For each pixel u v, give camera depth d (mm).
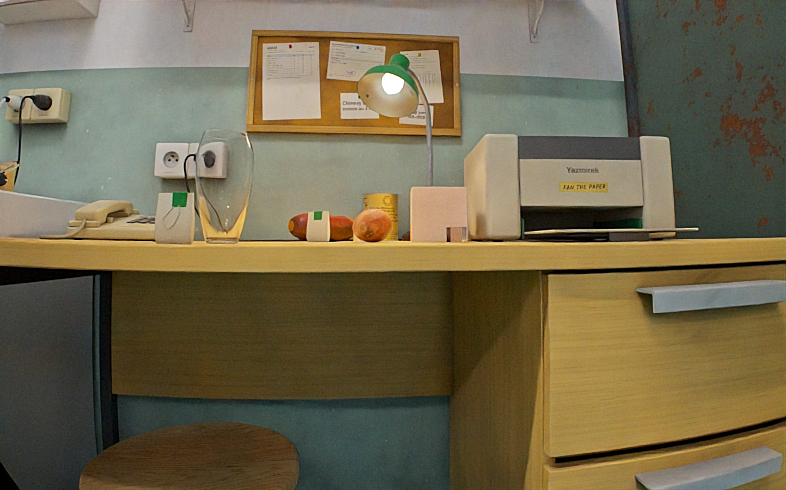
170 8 1099
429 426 1047
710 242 480
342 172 1097
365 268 437
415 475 1029
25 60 1041
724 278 489
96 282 1003
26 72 1038
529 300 516
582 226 925
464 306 882
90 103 1049
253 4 1123
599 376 460
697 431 464
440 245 448
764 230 745
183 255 420
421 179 1116
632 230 583
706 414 468
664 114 1049
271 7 1127
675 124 1008
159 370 939
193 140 1067
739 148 809
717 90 865
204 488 474
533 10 1197
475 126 1147
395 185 1107
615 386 460
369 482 1016
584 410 454
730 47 822
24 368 728
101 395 912
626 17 1192
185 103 1076
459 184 1125
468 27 1177
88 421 923
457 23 1175
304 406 1023
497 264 451
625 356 465
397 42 1139
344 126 1095
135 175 1042
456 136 1133
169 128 1064
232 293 977
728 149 838
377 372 991
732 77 821
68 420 847
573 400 454
